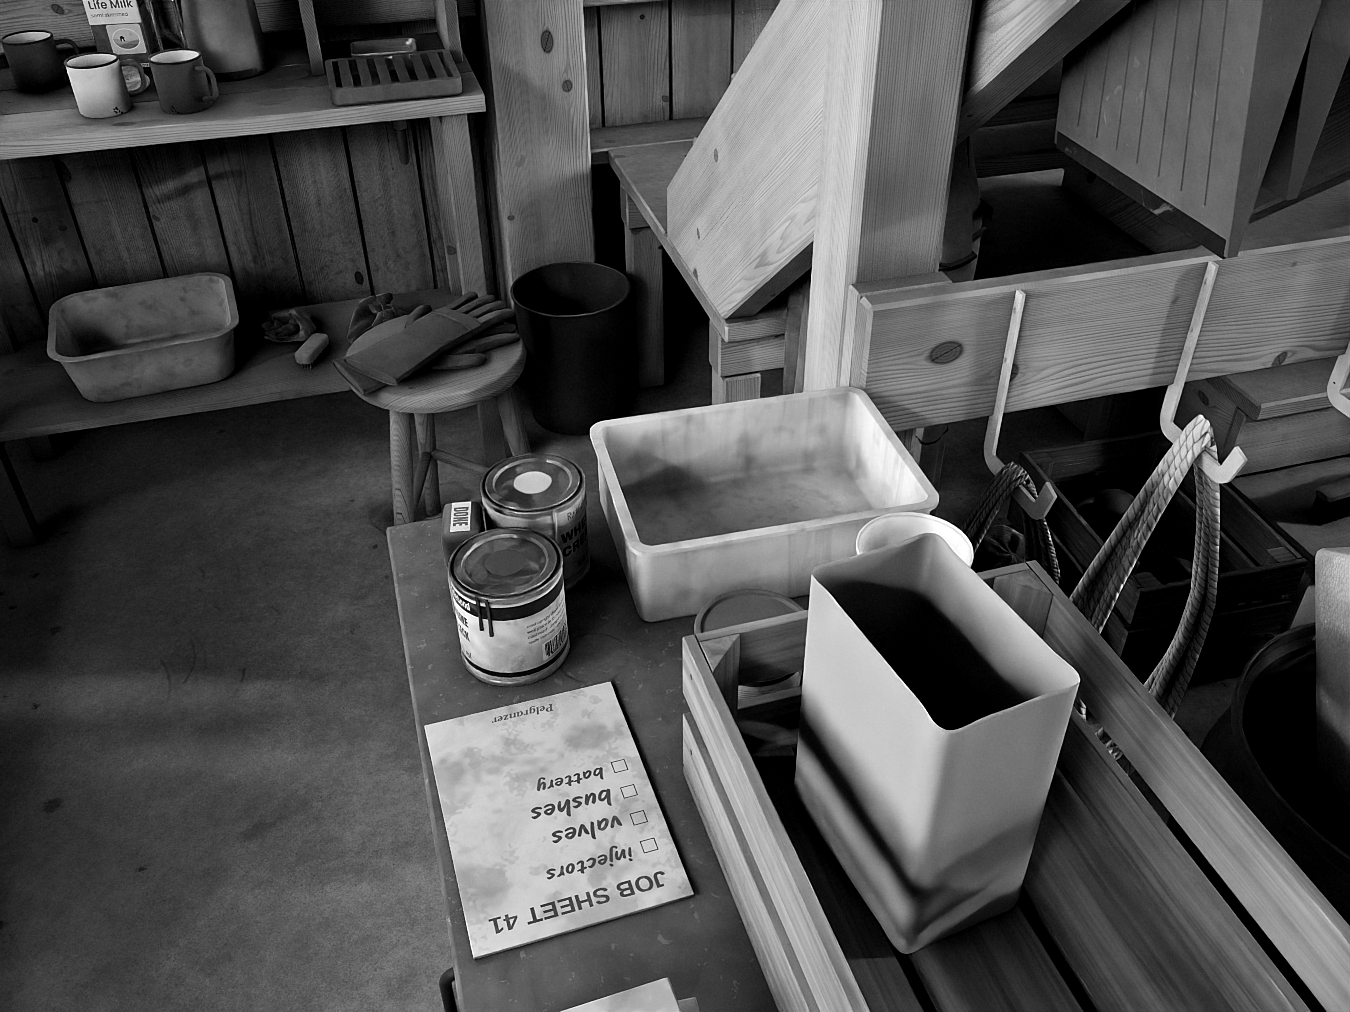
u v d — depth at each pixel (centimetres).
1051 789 86.3
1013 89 108.8
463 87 208.2
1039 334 118.7
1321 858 105.5
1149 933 77.0
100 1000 158.3
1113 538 132.8
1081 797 84.9
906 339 114.4
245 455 259.4
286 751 192.5
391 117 203.1
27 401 228.4
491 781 87.9
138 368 224.9
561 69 241.1
